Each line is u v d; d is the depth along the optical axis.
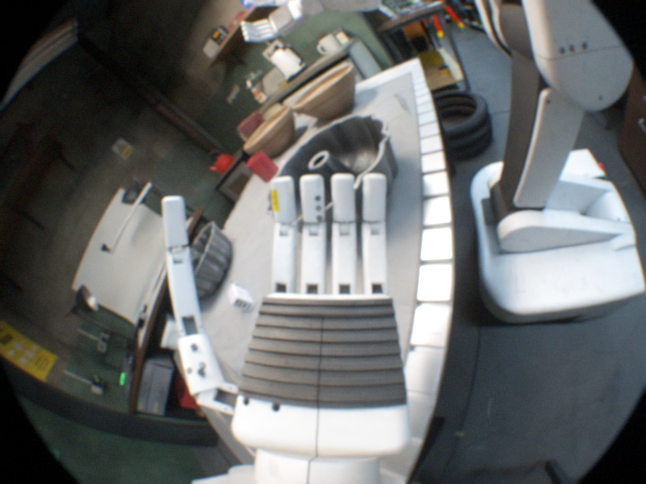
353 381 0.072
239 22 0.747
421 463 0.231
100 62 0.667
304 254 0.131
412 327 0.211
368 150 0.412
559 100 0.125
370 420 0.060
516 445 0.267
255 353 0.084
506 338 0.540
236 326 0.413
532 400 0.338
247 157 1.843
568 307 0.248
